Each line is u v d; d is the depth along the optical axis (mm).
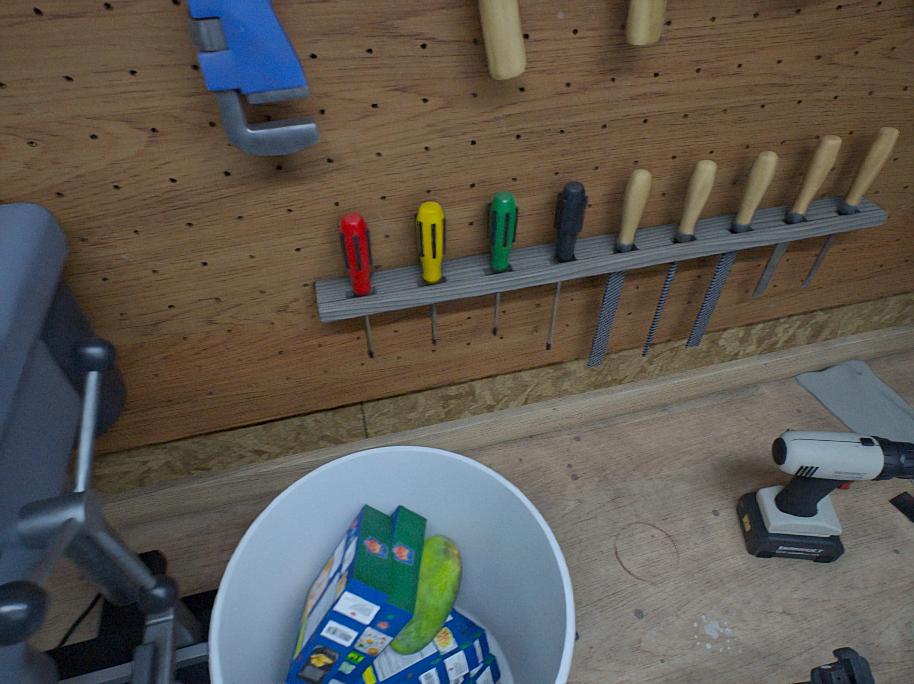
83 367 444
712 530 916
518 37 504
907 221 890
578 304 826
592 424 1064
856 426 1056
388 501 662
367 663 582
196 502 926
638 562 880
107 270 605
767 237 748
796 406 1093
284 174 584
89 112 501
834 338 1121
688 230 722
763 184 696
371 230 655
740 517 920
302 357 759
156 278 626
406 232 669
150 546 900
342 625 532
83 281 607
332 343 756
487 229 662
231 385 760
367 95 552
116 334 661
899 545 898
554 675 476
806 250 875
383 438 958
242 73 453
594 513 938
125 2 455
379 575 546
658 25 528
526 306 802
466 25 532
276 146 502
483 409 985
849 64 668
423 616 602
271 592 596
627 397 1041
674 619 821
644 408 1081
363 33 514
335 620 530
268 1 433
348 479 613
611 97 619
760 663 780
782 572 868
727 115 673
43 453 442
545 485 974
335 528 655
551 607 548
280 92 471
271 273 659
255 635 565
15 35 452
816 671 532
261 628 580
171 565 878
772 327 1041
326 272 678
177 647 594
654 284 839
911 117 748
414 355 811
